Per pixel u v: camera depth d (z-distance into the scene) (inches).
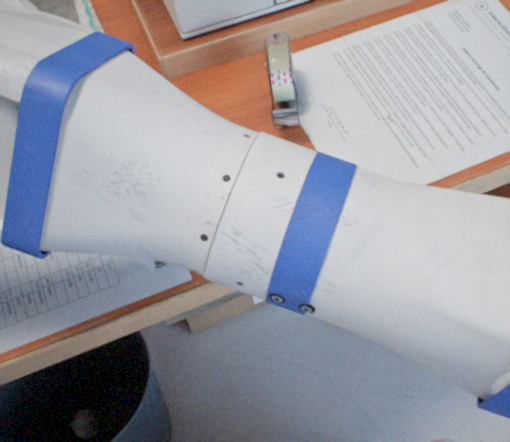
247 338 54.33
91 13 31.45
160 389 47.12
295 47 30.29
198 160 12.69
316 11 29.81
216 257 12.92
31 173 12.46
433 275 12.53
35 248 13.20
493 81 28.98
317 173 13.03
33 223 12.94
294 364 53.11
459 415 50.80
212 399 51.69
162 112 12.77
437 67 29.47
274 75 26.27
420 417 50.76
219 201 12.62
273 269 12.81
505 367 12.80
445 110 28.14
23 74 11.81
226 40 28.95
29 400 45.77
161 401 45.81
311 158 13.38
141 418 41.13
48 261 24.52
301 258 12.64
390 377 52.45
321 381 52.35
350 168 13.45
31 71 11.82
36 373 45.80
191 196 12.63
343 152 27.01
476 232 12.94
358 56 29.89
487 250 12.76
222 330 54.73
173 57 28.47
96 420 49.71
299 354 53.55
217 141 12.98
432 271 12.54
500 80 29.01
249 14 29.08
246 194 12.61
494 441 49.75
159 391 45.34
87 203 12.77
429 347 13.12
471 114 28.00
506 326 12.24
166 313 24.20
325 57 29.88
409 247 12.66
